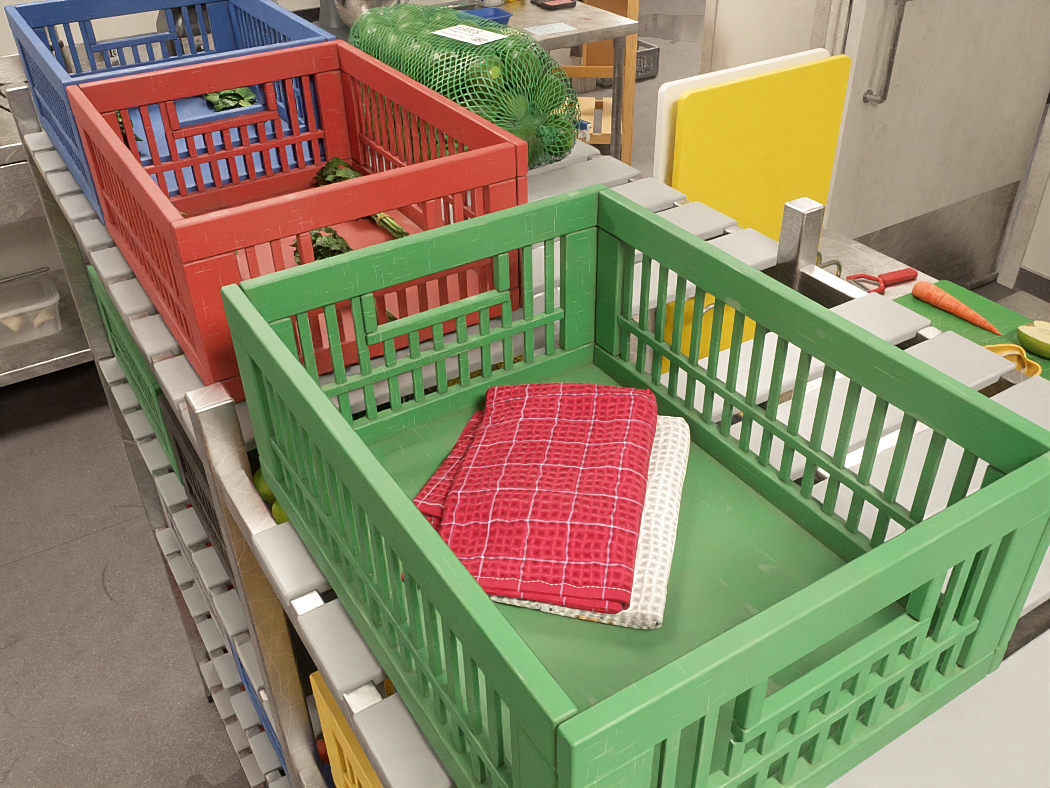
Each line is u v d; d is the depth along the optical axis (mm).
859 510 596
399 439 731
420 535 417
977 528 429
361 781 767
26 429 2927
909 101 2819
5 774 1957
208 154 1062
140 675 2156
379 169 1095
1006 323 1583
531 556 592
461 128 879
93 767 1967
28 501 2652
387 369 701
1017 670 561
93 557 2468
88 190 1091
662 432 694
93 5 1292
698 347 687
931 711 521
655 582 585
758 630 371
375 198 756
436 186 781
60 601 2345
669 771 389
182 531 1226
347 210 748
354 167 1151
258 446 675
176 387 818
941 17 2713
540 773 371
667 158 1281
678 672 355
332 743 843
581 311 776
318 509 577
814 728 446
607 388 699
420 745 527
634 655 558
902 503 681
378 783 741
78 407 3018
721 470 694
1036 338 1472
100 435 2896
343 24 3108
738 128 1268
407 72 1144
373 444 725
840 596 387
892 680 471
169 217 695
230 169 1084
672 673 355
